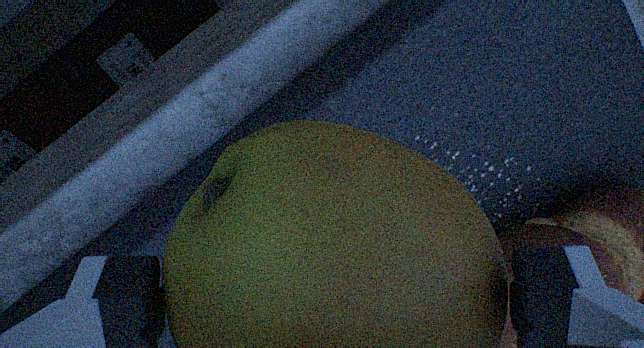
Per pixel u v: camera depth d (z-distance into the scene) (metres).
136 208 0.312
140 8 0.942
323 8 0.312
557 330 0.181
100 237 0.312
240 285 0.171
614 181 0.367
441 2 0.303
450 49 0.310
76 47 0.933
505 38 0.316
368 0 0.317
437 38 0.306
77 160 0.311
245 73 0.311
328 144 0.185
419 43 0.304
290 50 0.314
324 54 0.320
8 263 0.307
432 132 0.322
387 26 0.309
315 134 0.186
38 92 0.936
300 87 0.311
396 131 0.315
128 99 0.322
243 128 0.312
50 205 0.305
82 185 0.306
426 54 0.307
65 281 0.305
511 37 0.317
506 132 0.335
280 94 0.314
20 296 0.314
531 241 0.335
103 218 0.314
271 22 0.309
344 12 0.316
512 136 0.337
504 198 0.348
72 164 0.311
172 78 0.316
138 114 0.311
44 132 0.956
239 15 0.322
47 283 0.309
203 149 0.317
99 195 0.310
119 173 0.309
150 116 0.307
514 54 0.321
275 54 0.312
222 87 0.310
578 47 0.331
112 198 0.312
